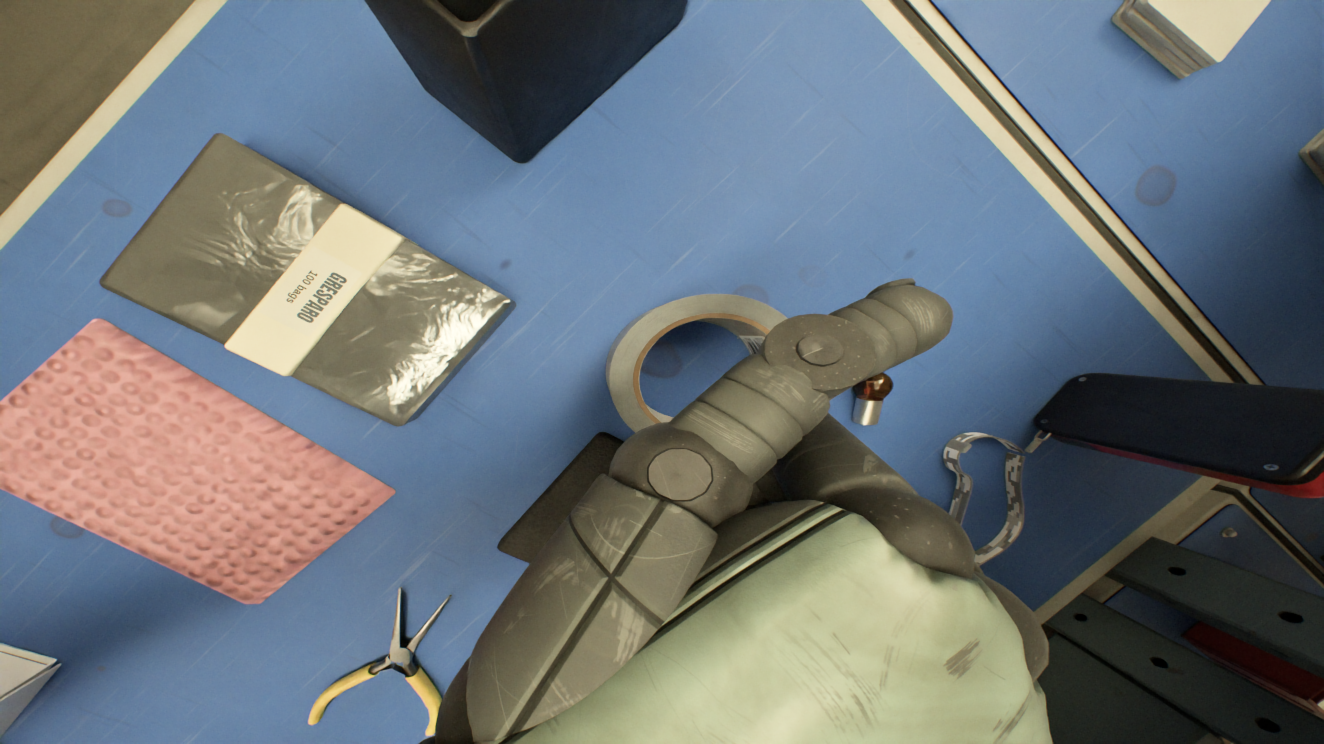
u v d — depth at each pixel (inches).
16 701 9.08
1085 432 9.99
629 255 9.08
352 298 7.85
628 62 7.96
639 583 2.23
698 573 2.37
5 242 7.75
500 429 9.60
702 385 9.96
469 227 8.57
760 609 1.98
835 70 8.75
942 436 11.10
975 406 11.02
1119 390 9.93
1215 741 11.12
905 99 9.05
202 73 7.48
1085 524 12.40
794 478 3.06
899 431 10.91
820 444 3.22
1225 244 10.83
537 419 9.66
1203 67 9.33
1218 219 10.64
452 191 8.39
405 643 10.35
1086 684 13.12
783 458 3.38
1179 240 10.64
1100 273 10.58
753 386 2.99
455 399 9.33
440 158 8.23
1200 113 9.94
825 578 2.01
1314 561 16.42
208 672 10.08
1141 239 10.52
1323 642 9.52
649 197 8.87
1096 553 12.72
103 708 9.96
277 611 9.94
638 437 3.02
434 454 9.55
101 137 7.57
